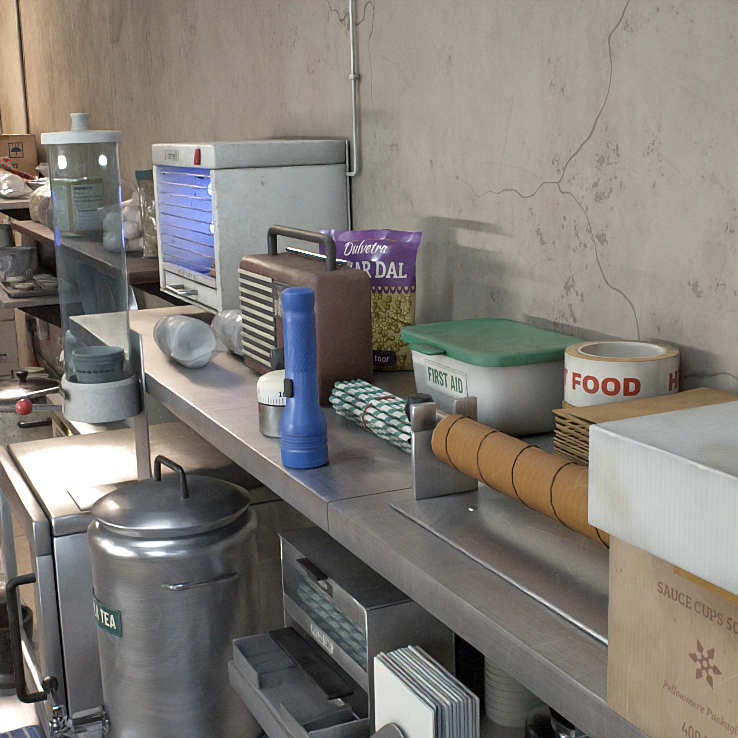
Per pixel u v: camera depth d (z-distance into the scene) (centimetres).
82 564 163.1
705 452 50.3
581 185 123.5
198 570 132.6
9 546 197.7
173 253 201.3
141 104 286.5
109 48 310.6
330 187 175.9
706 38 103.7
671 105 109.0
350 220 178.2
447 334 125.3
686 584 55.3
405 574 85.7
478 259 145.0
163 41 262.5
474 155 143.0
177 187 199.5
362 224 175.4
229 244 170.9
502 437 88.1
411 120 157.2
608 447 54.3
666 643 57.2
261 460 113.3
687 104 107.0
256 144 170.0
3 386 333.3
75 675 165.6
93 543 135.3
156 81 271.6
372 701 112.7
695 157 106.8
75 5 343.7
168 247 200.7
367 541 91.5
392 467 107.8
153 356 163.6
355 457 111.4
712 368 108.0
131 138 299.5
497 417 115.1
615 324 120.8
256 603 141.1
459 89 144.5
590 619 72.9
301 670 120.4
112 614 134.9
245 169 170.0
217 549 133.3
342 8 173.2
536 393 115.7
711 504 48.3
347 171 176.5
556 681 68.1
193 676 134.8
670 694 57.4
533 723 107.1
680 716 56.9
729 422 55.0
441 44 147.4
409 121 157.7
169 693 134.8
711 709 54.6
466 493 98.2
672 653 56.9
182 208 200.5
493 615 75.1
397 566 86.9
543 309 132.9
